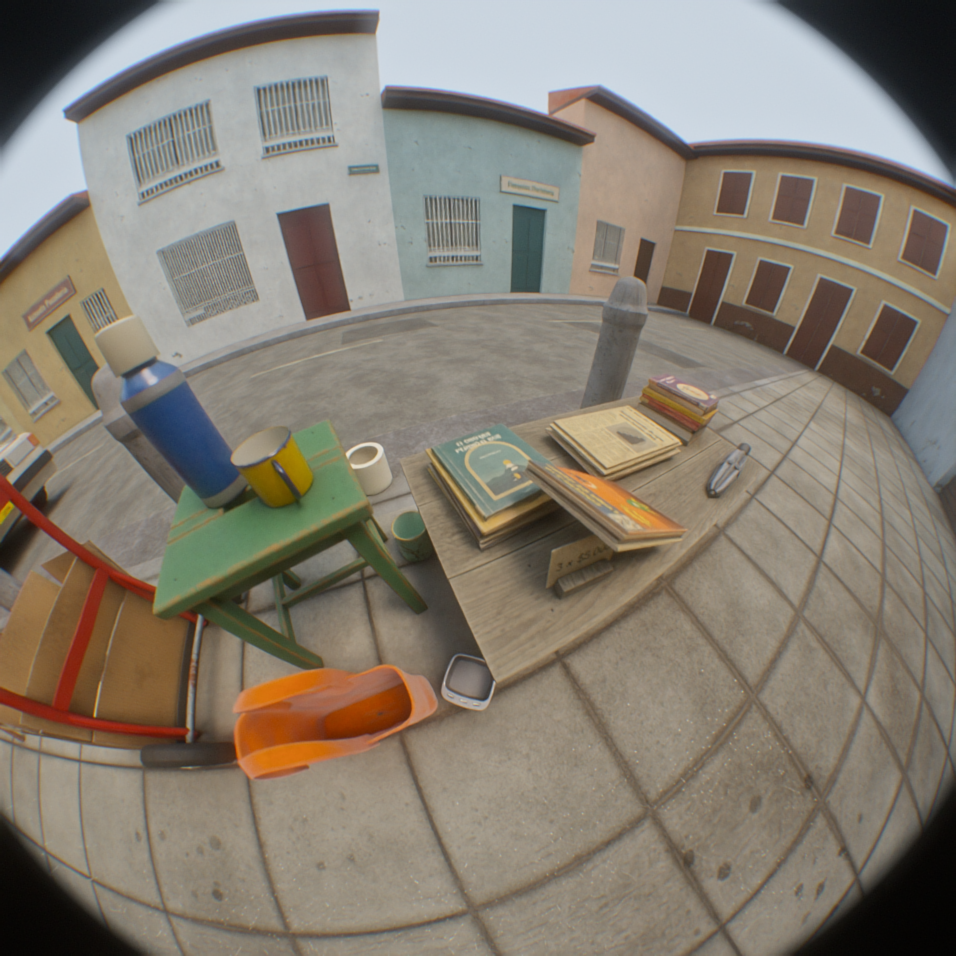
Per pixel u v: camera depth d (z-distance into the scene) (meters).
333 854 0.208
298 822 0.243
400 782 0.331
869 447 1.122
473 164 3.625
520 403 1.371
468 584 0.368
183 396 0.214
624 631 0.531
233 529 0.271
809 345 3.826
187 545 0.250
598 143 3.579
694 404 0.535
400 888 0.173
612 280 6.854
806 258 2.836
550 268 6.024
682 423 0.582
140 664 0.286
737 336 5.233
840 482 0.819
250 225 2.984
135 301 2.585
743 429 1.208
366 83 1.785
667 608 0.555
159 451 0.213
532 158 3.745
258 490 0.270
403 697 0.456
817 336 3.511
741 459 0.471
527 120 2.857
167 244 2.339
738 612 0.504
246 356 3.391
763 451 1.041
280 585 0.519
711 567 0.618
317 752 0.158
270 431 0.299
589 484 0.356
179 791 0.206
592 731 0.385
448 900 0.160
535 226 5.119
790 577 0.533
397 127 2.660
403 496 0.894
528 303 5.090
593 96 2.462
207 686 0.410
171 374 0.193
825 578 0.489
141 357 0.158
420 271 5.070
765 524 0.700
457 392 1.497
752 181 2.800
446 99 2.253
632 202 4.994
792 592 0.497
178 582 0.210
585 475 0.417
